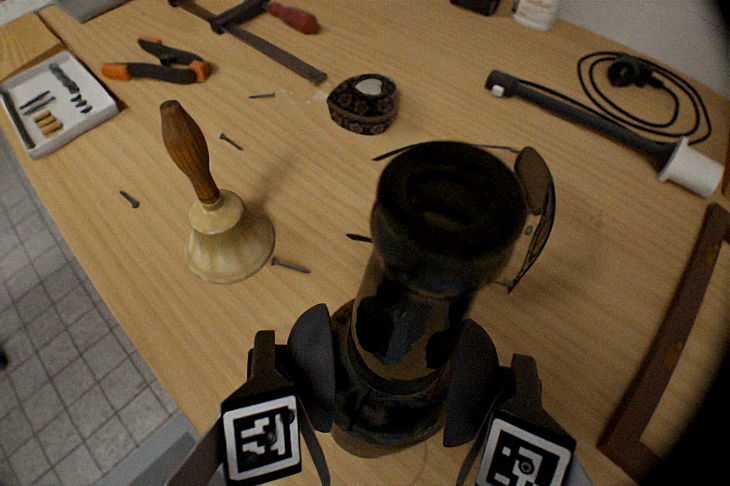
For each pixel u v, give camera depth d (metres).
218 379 0.278
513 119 0.438
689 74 0.492
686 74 0.489
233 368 0.283
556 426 0.078
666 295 0.294
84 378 0.973
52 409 0.921
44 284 1.156
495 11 0.603
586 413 0.246
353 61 0.526
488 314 0.299
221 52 0.558
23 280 1.167
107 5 0.669
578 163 0.392
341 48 0.548
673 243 0.324
